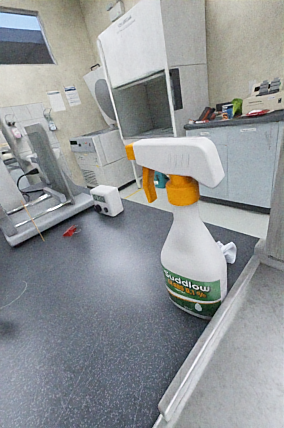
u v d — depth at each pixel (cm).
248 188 183.9
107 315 28.4
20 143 290.2
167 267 23.9
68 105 325.8
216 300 22.6
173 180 18.6
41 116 301.7
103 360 23.4
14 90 274.2
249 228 176.5
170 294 26.8
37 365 24.5
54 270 39.6
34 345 26.8
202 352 19.0
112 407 19.6
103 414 19.4
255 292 24.6
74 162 352.4
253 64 193.3
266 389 17.0
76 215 60.5
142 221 49.5
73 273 37.7
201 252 20.6
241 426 15.5
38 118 299.5
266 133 153.0
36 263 42.9
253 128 157.6
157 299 29.0
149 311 27.6
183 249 21.4
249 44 188.8
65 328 28.0
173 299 26.7
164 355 22.5
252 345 19.8
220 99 228.4
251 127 158.4
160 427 16.3
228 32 195.8
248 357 19.1
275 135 149.5
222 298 23.1
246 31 186.3
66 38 305.4
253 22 180.5
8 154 236.1
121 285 32.7
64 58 308.5
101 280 34.6
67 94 321.2
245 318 22.2
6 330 29.8
